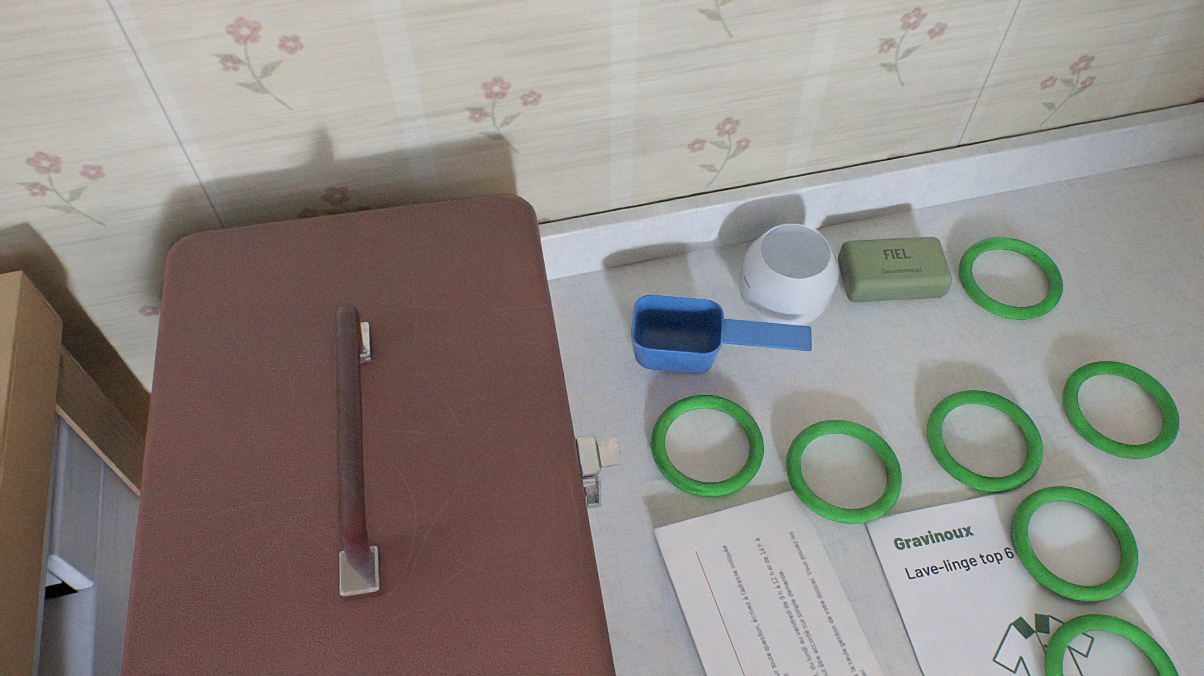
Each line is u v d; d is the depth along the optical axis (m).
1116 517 0.594
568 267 0.708
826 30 0.599
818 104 0.652
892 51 0.627
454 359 0.491
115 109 0.524
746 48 0.595
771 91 0.631
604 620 0.419
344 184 0.609
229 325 0.504
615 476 0.625
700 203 0.691
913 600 0.575
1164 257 0.725
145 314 0.664
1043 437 0.640
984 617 0.569
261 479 0.454
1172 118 0.737
